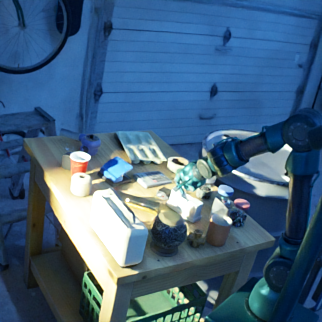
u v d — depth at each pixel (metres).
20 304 2.450
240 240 1.822
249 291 1.647
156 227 1.611
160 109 4.294
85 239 1.698
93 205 1.660
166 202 1.971
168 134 4.482
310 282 2.164
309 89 5.279
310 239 1.206
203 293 2.101
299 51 4.821
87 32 3.649
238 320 1.508
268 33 4.491
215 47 4.260
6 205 3.218
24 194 3.285
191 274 1.773
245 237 1.846
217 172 1.505
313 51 4.942
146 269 1.573
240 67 4.524
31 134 2.905
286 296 1.293
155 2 3.743
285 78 4.908
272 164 2.548
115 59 3.821
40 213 2.361
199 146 4.677
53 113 3.846
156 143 2.460
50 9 3.409
